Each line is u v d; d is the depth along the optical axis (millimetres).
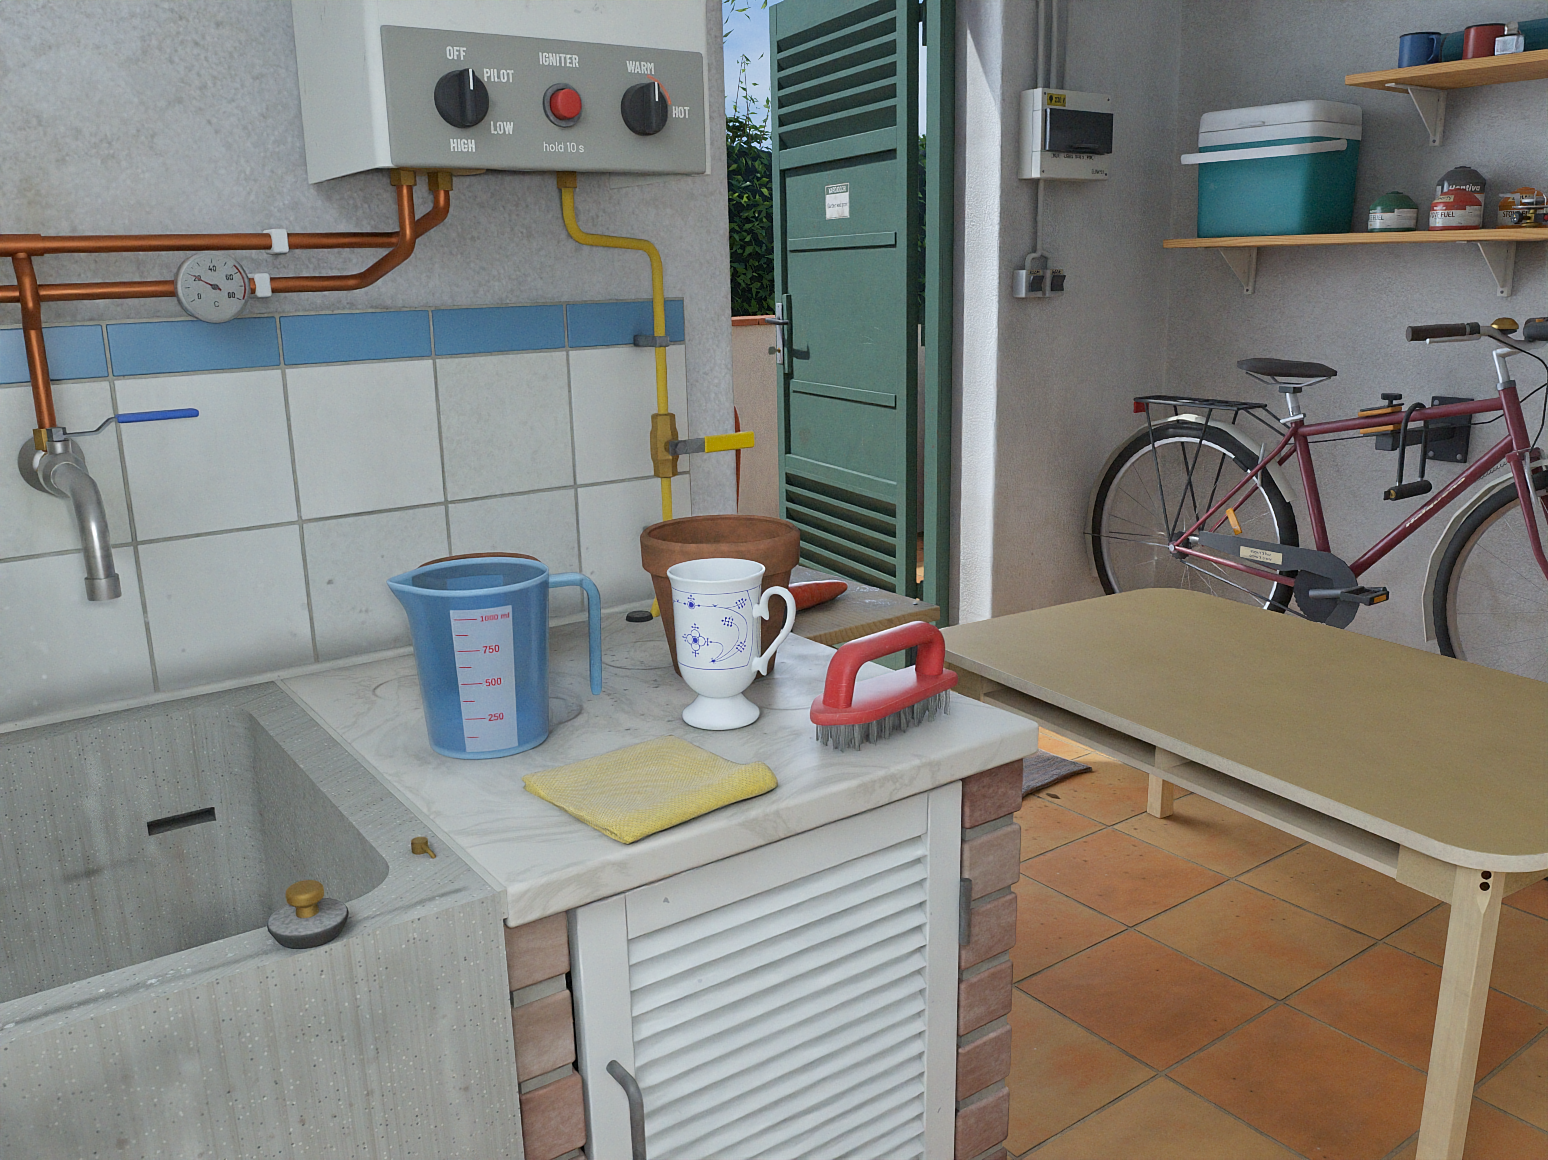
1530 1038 2003
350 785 974
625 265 1407
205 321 1148
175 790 1159
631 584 1469
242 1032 717
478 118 1048
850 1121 1061
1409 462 3208
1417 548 3226
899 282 3515
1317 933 2347
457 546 1335
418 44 1019
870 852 1009
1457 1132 1613
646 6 1132
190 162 1131
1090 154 3312
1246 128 3129
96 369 1103
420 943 774
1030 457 3507
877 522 3822
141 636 1167
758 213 6213
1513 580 3039
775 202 4147
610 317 1388
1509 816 1601
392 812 923
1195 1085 1919
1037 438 3509
